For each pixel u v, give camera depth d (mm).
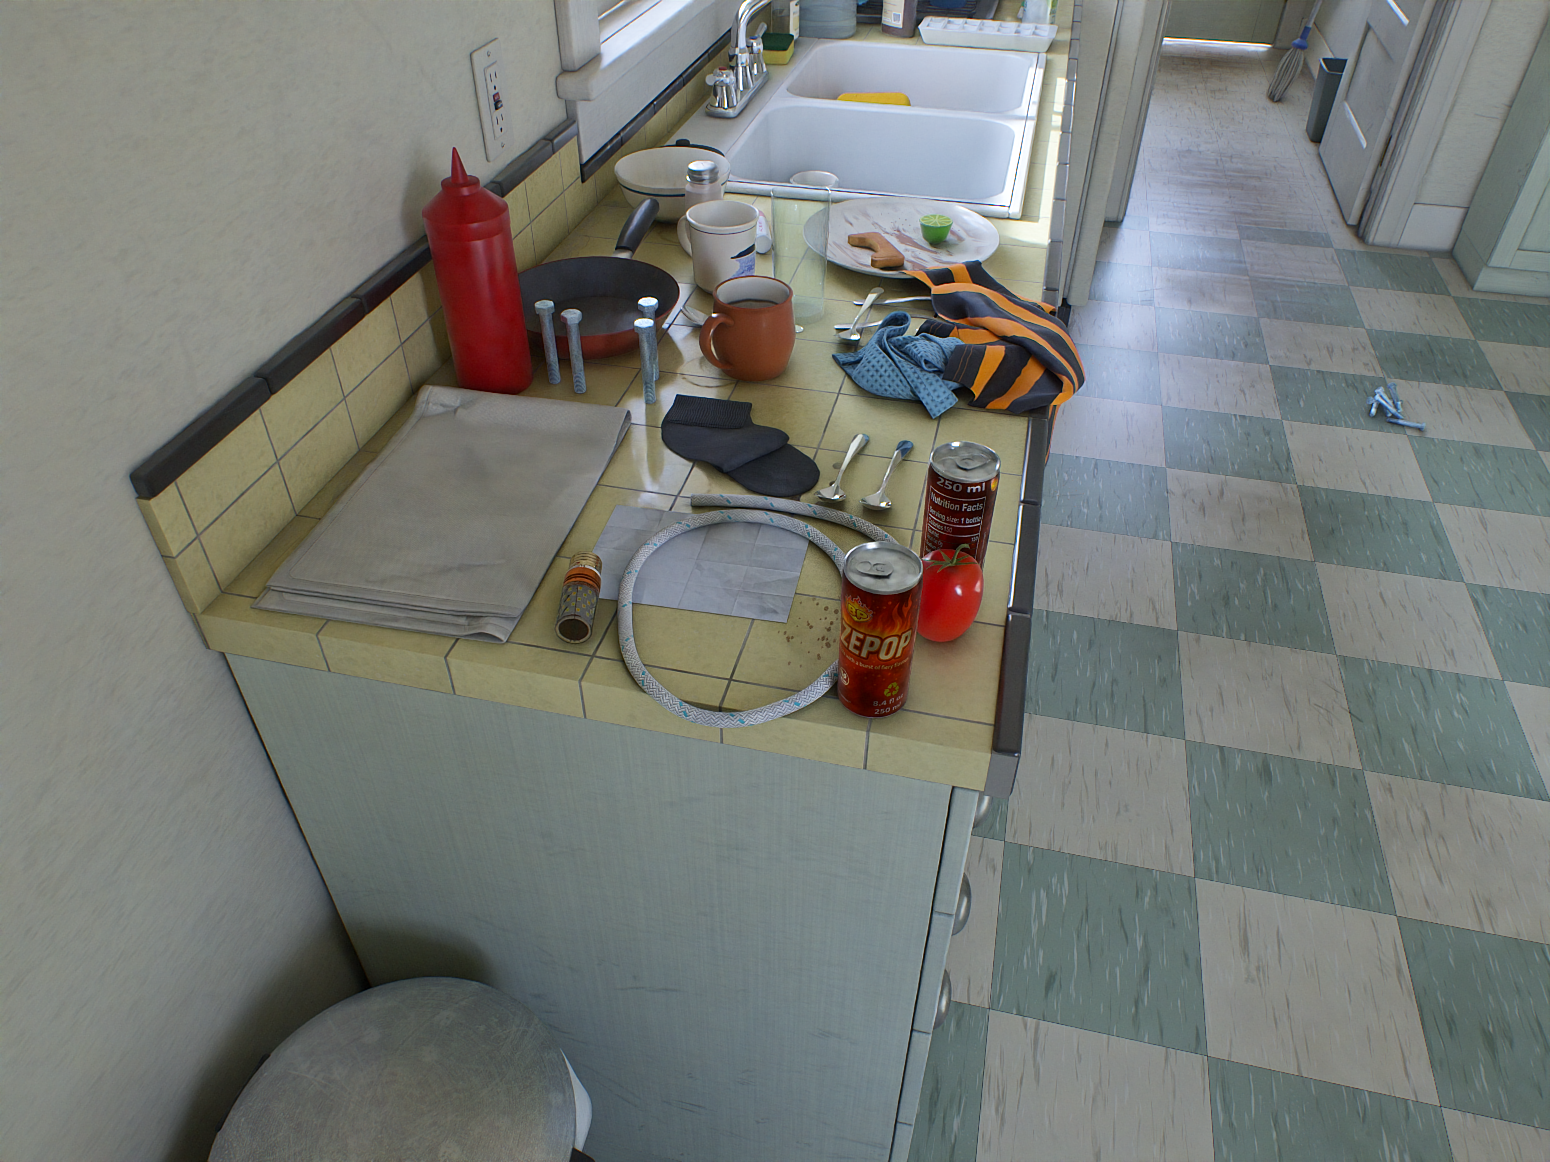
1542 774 1929
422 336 1122
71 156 697
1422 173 3551
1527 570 2372
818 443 1057
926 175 1870
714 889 936
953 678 810
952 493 807
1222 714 2036
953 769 772
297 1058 941
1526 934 1683
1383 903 1724
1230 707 2050
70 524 740
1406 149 3526
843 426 1081
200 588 855
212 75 804
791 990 1012
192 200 804
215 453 848
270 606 862
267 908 1033
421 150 1093
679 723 809
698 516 944
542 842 952
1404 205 3626
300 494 962
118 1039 862
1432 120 3455
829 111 1847
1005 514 969
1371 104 3828
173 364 810
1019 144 1698
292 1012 1103
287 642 856
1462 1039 1552
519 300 1082
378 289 1025
